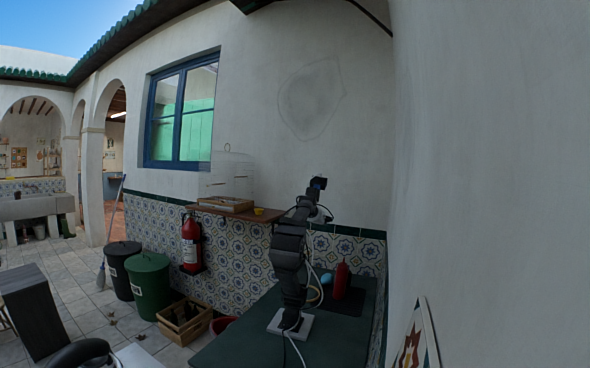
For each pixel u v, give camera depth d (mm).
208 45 1602
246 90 1479
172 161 1964
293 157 1378
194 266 1640
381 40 1086
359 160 1218
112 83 2473
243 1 1271
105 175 6503
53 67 2610
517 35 51
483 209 106
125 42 2076
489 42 80
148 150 2127
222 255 1675
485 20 76
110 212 5096
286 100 1366
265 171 1465
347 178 1254
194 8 1662
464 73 131
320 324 776
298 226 618
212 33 1580
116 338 1294
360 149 1210
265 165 1461
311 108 1305
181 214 1834
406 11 382
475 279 100
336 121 1251
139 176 2090
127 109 2160
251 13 1417
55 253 2316
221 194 1630
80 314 1395
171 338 1446
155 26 1877
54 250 2394
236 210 1283
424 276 225
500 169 87
